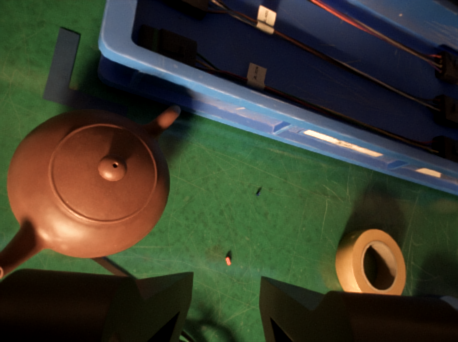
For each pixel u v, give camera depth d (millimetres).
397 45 416
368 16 414
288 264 312
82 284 68
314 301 95
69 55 261
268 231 309
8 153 233
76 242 198
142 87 267
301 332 89
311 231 330
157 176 213
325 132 301
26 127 240
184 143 289
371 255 357
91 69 267
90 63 268
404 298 71
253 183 312
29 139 201
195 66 289
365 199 369
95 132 200
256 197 310
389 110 401
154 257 261
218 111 293
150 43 270
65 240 197
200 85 249
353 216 357
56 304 64
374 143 316
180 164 284
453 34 443
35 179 191
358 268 322
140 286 99
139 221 210
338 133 300
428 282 385
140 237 219
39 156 193
